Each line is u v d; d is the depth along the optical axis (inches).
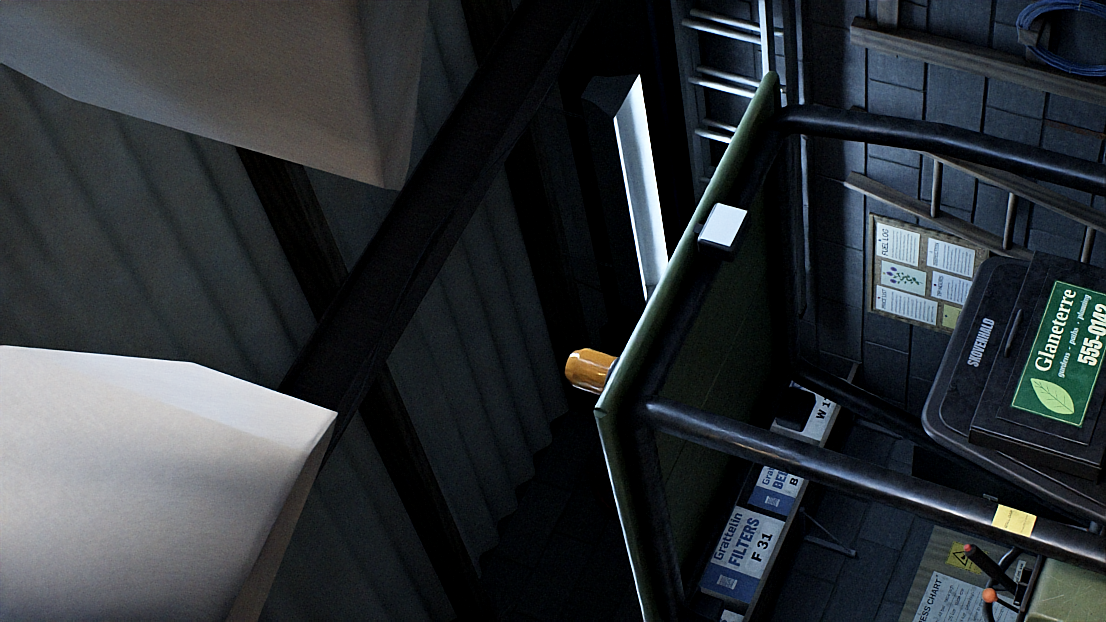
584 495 278.70
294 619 216.66
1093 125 202.05
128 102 3.08
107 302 159.72
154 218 160.71
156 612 2.28
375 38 2.07
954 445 123.64
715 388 153.15
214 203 169.42
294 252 183.74
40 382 3.15
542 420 278.82
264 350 190.00
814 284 258.60
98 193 154.33
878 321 259.12
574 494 279.09
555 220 241.17
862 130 137.14
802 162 234.64
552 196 237.43
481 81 204.09
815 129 139.21
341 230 199.42
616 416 127.83
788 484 262.16
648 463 132.56
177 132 159.93
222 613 2.33
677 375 140.17
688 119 227.79
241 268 178.20
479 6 205.71
